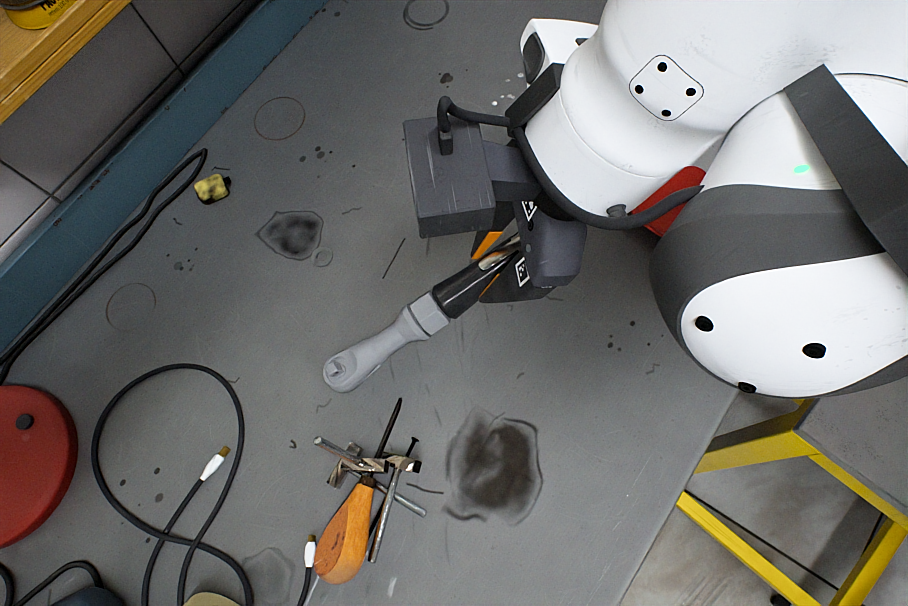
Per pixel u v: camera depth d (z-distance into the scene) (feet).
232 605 1.669
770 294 0.627
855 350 0.620
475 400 1.882
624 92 0.846
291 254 2.114
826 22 0.675
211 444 1.906
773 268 0.617
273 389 1.951
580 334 1.926
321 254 2.104
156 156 2.185
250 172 2.249
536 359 1.910
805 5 0.653
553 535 1.728
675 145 0.905
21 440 1.895
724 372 0.742
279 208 2.183
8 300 1.990
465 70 2.325
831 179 0.610
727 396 1.819
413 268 2.055
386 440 1.813
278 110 2.337
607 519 1.730
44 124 1.822
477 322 1.969
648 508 1.731
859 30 0.690
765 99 0.816
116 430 1.949
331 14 2.485
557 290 1.984
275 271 2.097
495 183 1.106
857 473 1.692
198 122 2.266
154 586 1.774
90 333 2.077
